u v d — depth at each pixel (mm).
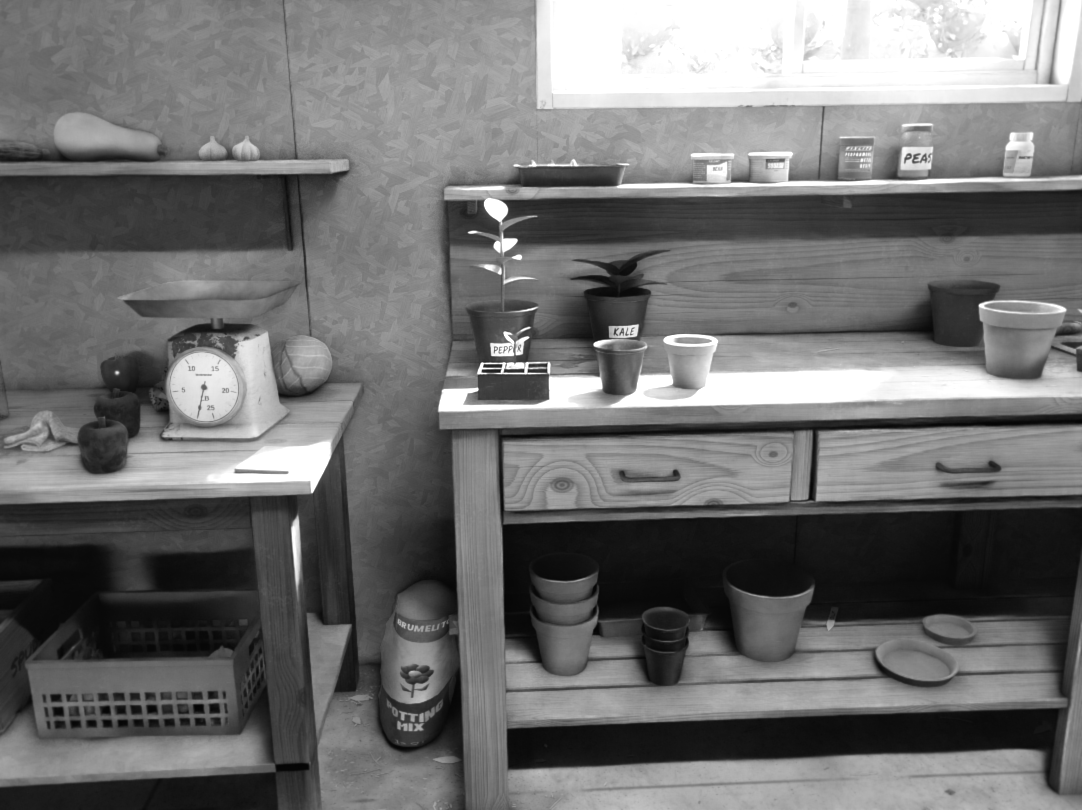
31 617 2070
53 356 2264
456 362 2060
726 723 2260
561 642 2019
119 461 1683
